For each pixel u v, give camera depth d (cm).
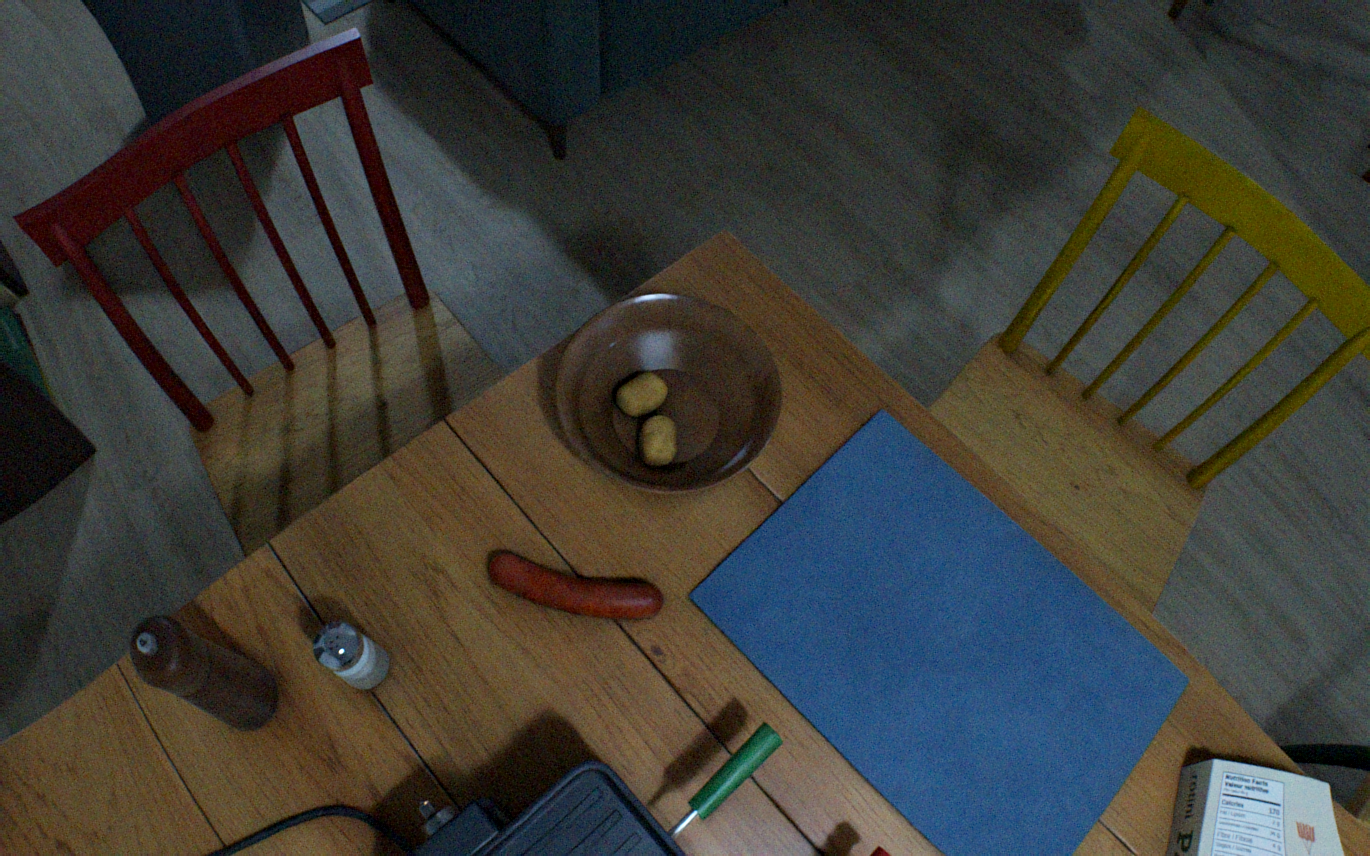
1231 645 147.5
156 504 140.0
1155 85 224.8
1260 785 58.3
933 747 62.9
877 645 66.2
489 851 47.8
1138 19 241.1
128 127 182.4
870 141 200.2
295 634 62.4
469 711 61.3
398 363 107.5
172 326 157.5
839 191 191.5
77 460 139.4
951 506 72.8
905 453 74.8
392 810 57.3
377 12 206.6
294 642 62.1
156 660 44.7
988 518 72.6
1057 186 199.5
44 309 155.9
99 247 164.8
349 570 65.3
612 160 189.1
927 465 74.5
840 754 62.4
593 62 163.8
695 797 54.4
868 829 60.0
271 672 60.8
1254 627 149.6
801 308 82.0
